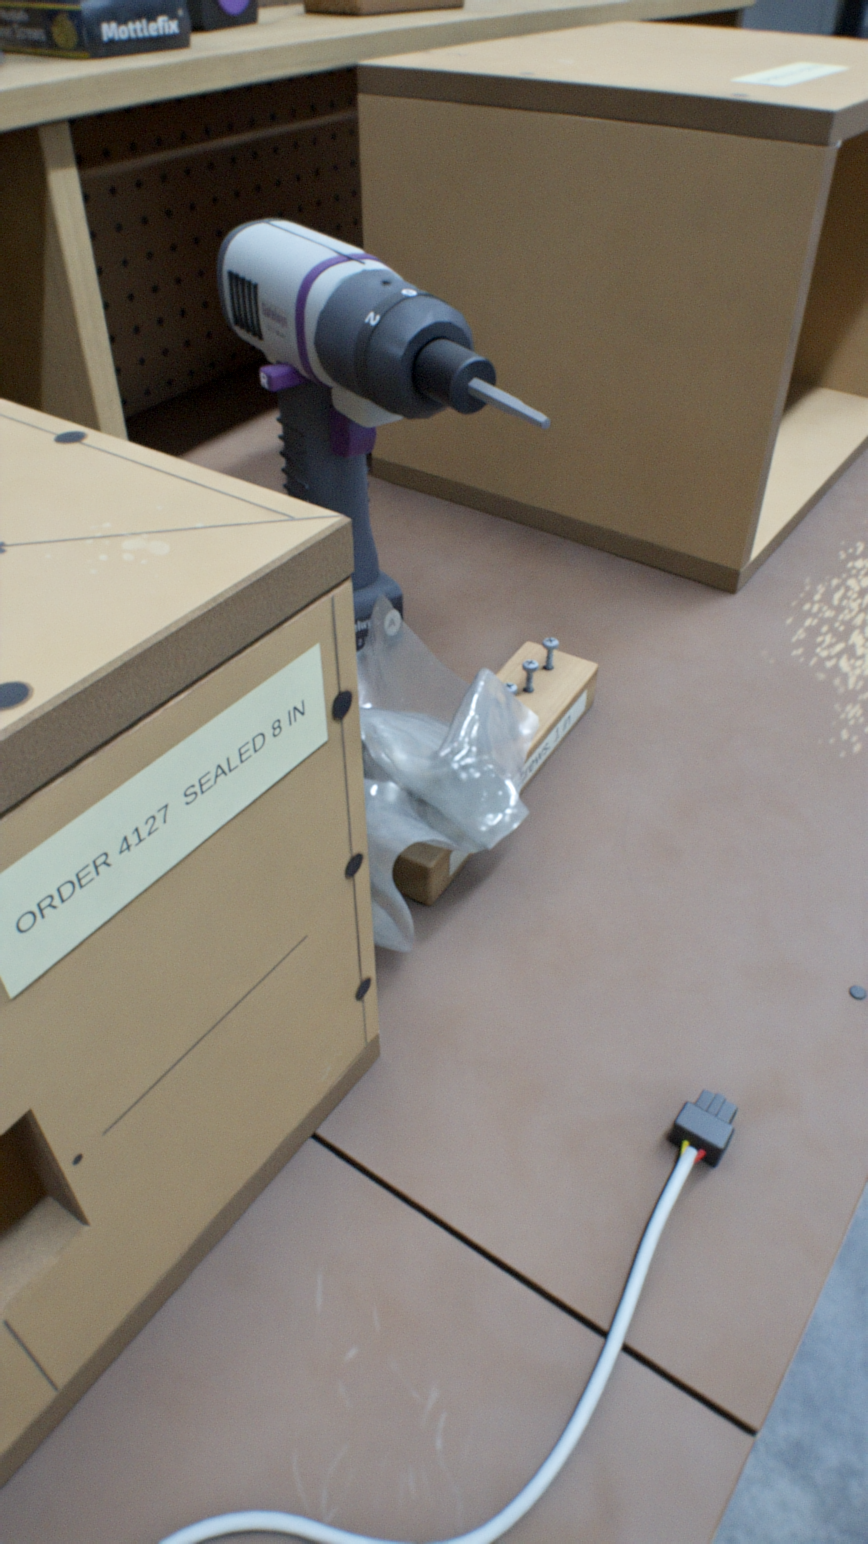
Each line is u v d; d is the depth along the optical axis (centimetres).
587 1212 33.6
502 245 58.8
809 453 74.1
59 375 58.7
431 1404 29.3
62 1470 27.9
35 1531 26.7
